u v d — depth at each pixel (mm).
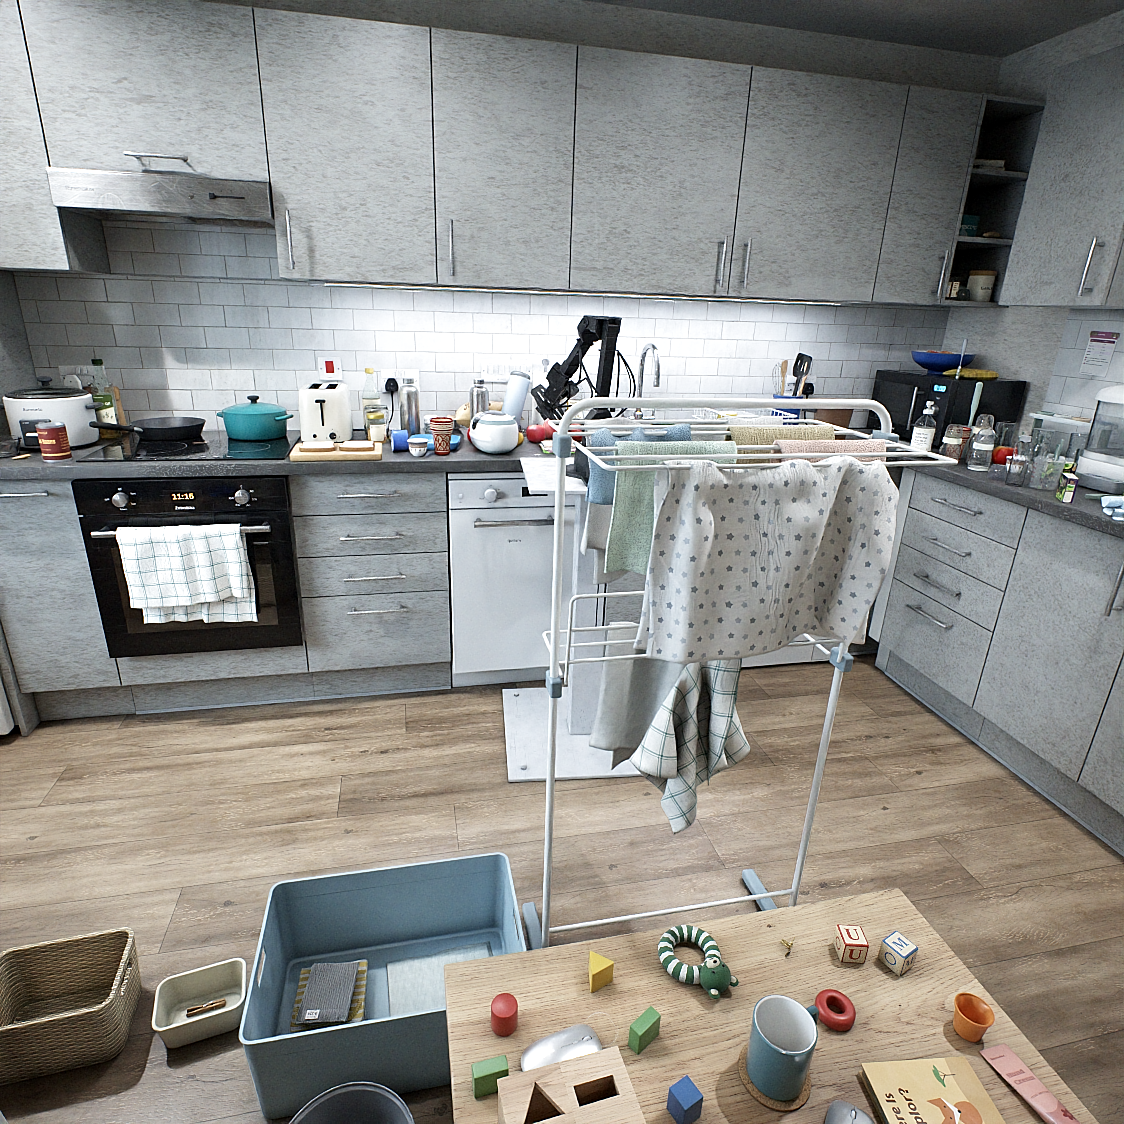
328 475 2200
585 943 1112
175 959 1521
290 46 1992
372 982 1481
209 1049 1340
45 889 1686
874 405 1161
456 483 2281
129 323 2424
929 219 2585
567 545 2449
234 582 2144
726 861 1849
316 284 2282
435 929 1584
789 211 2464
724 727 1353
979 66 2749
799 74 2311
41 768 2115
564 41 2415
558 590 1155
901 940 1088
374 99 2081
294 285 2494
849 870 1832
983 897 1758
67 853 1798
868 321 3020
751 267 2505
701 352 2907
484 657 2535
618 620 2619
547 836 1338
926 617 2464
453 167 2189
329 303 2539
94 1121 1215
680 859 1850
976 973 1551
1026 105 2524
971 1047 969
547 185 2266
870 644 3011
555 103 2188
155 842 1845
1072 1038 1414
